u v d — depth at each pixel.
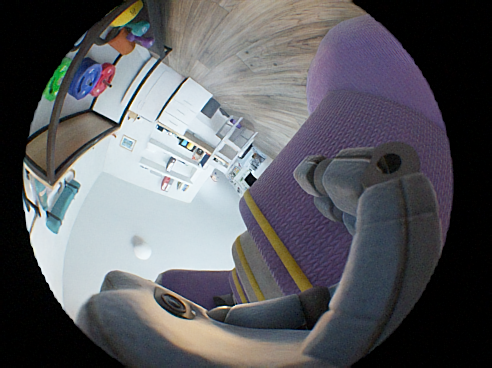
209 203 3.880
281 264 0.108
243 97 0.926
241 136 2.158
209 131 2.272
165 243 1.753
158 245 1.624
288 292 0.087
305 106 0.488
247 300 0.174
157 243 1.639
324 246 0.087
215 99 1.616
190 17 0.186
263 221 0.147
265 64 0.383
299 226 0.114
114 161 1.706
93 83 0.237
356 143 0.095
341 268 0.067
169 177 2.241
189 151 2.405
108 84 0.389
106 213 1.243
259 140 2.431
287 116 0.726
